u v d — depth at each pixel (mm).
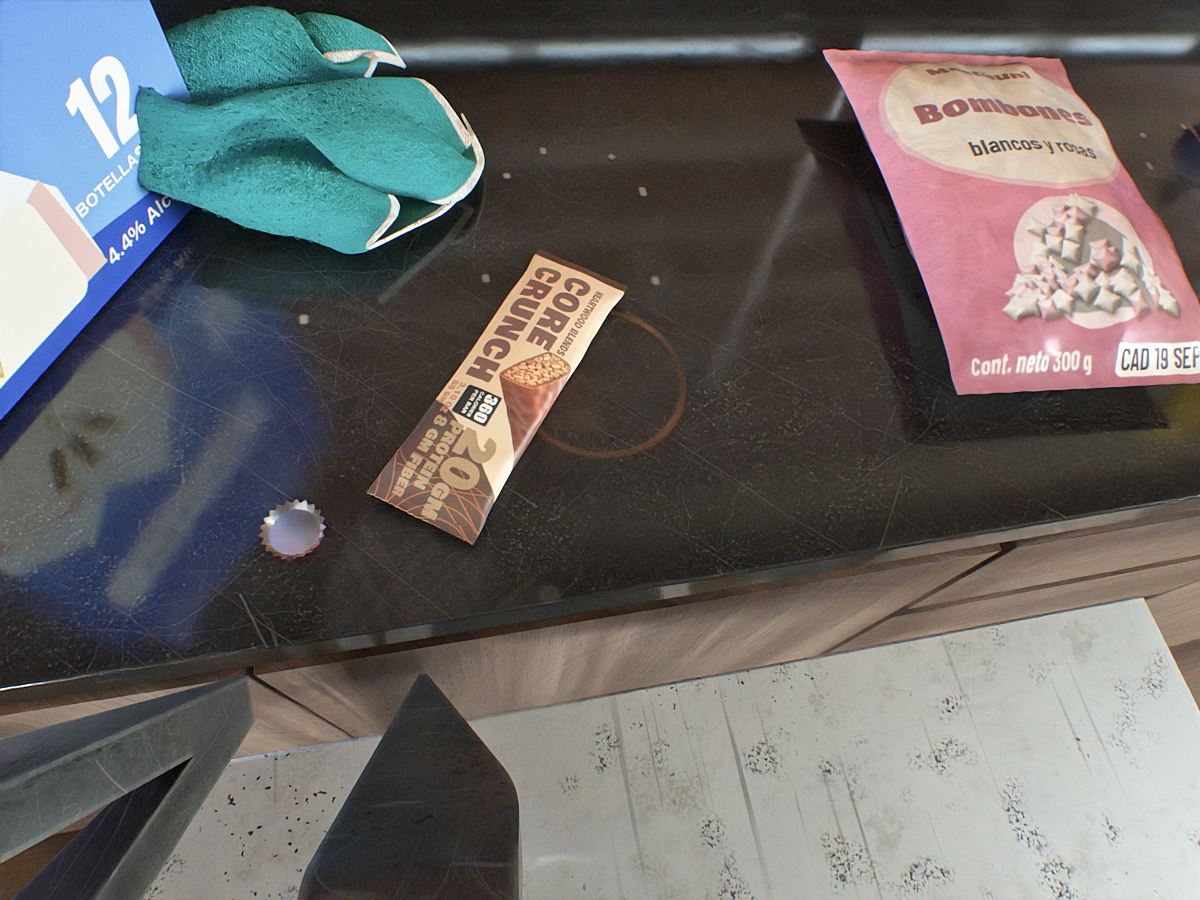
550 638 466
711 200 507
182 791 119
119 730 106
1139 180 572
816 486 416
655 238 485
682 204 502
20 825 89
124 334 409
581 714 324
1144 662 365
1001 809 326
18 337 368
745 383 442
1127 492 438
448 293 447
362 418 403
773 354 454
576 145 516
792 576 417
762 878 303
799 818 315
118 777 105
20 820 89
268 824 292
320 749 306
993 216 451
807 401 441
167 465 378
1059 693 353
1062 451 446
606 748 319
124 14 357
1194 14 696
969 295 436
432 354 426
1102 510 431
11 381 374
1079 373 435
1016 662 358
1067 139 486
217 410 395
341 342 423
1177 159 590
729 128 542
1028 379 429
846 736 333
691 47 580
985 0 661
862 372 456
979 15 649
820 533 403
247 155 417
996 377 426
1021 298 431
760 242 495
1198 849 328
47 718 406
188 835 287
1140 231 467
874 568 478
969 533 414
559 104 533
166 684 399
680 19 595
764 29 602
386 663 441
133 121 386
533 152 508
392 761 92
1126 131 598
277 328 422
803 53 594
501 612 366
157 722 113
